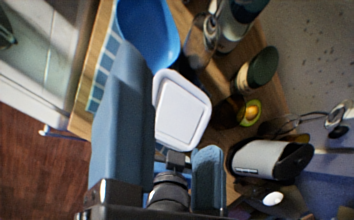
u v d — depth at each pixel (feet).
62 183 3.454
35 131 2.586
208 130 1.243
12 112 2.331
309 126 1.386
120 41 0.759
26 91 0.873
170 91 0.854
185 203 0.651
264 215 4.455
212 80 0.986
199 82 0.972
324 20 0.724
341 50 0.787
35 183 3.294
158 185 0.612
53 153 2.923
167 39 0.776
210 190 0.314
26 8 0.656
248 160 1.257
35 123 2.503
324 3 0.676
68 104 0.956
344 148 1.385
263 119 1.291
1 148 2.651
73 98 0.968
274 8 0.787
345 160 1.447
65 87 0.873
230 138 1.353
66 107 0.955
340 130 1.102
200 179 0.335
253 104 1.092
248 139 1.352
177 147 1.127
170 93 0.861
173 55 0.821
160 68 0.860
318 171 1.913
